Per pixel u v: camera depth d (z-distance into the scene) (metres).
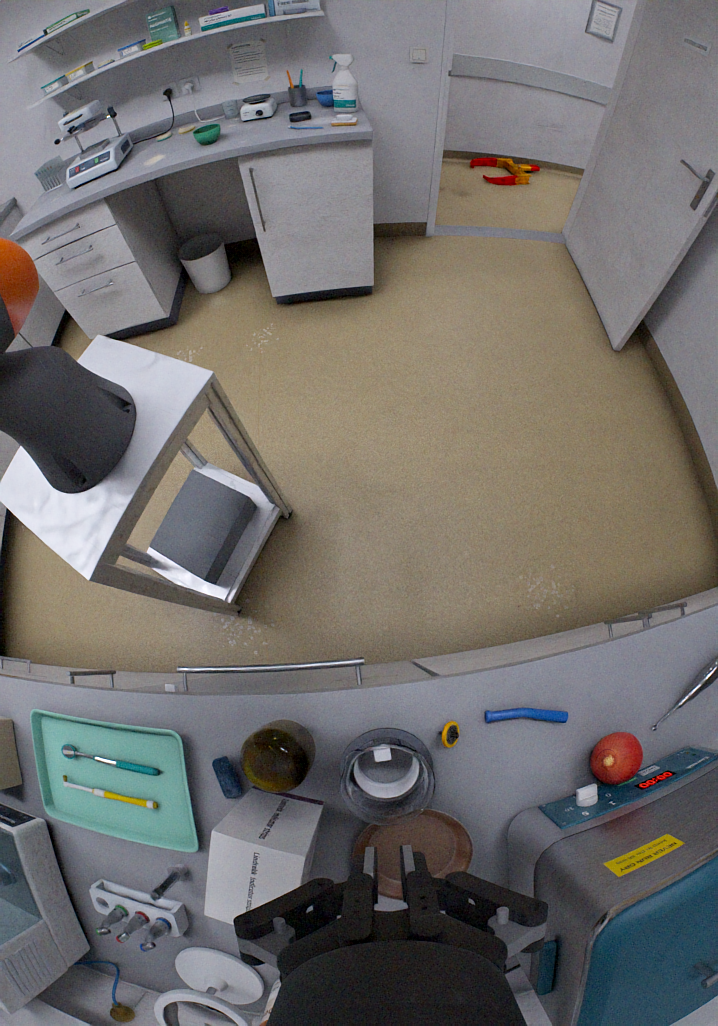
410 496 1.502
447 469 1.534
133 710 0.445
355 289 1.812
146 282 1.465
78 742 0.422
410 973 0.054
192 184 1.457
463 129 2.130
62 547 0.591
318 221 1.352
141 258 1.382
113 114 0.822
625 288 1.518
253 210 1.251
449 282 1.875
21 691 0.442
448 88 1.122
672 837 0.212
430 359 1.704
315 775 0.423
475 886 0.123
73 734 0.425
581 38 1.166
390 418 1.609
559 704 0.442
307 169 1.114
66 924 0.265
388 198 1.761
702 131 0.657
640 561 1.397
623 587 1.367
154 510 1.502
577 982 0.134
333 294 1.828
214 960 0.295
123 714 0.442
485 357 1.708
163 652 1.324
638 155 1.076
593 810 0.323
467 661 0.852
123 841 0.375
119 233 1.180
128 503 0.615
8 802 0.371
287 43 0.865
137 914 0.297
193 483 1.263
